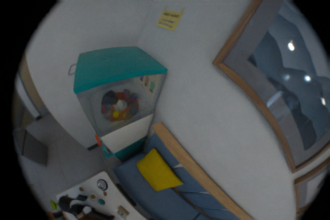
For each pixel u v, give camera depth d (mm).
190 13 214
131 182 666
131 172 727
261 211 216
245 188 315
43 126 517
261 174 241
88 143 853
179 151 515
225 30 184
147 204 578
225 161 372
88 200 246
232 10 125
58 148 621
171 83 434
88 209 197
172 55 364
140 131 686
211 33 218
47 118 642
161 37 356
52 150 517
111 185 407
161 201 641
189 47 296
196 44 273
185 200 714
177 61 361
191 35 266
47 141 498
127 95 567
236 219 342
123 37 397
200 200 560
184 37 287
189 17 227
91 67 209
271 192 188
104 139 412
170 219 524
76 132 600
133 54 355
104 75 211
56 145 615
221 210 437
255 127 238
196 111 396
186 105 422
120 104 524
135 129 599
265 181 224
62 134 778
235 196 380
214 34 214
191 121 437
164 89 484
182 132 513
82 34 192
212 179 481
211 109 342
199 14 199
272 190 186
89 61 222
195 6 184
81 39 210
